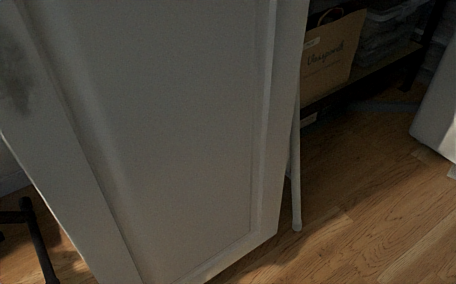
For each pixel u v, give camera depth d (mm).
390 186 1097
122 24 343
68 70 345
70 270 917
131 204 508
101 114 388
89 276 904
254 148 621
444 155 1130
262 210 770
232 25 423
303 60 948
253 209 758
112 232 513
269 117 579
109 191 472
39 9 299
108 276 571
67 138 379
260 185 707
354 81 1160
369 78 1196
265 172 680
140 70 384
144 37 364
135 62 375
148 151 462
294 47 513
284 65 523
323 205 1049
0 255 950
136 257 600
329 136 1260
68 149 388
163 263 651
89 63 346
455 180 1110
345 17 951
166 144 474
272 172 696
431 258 926
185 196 570
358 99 1410
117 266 570
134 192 492
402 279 887
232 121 529
